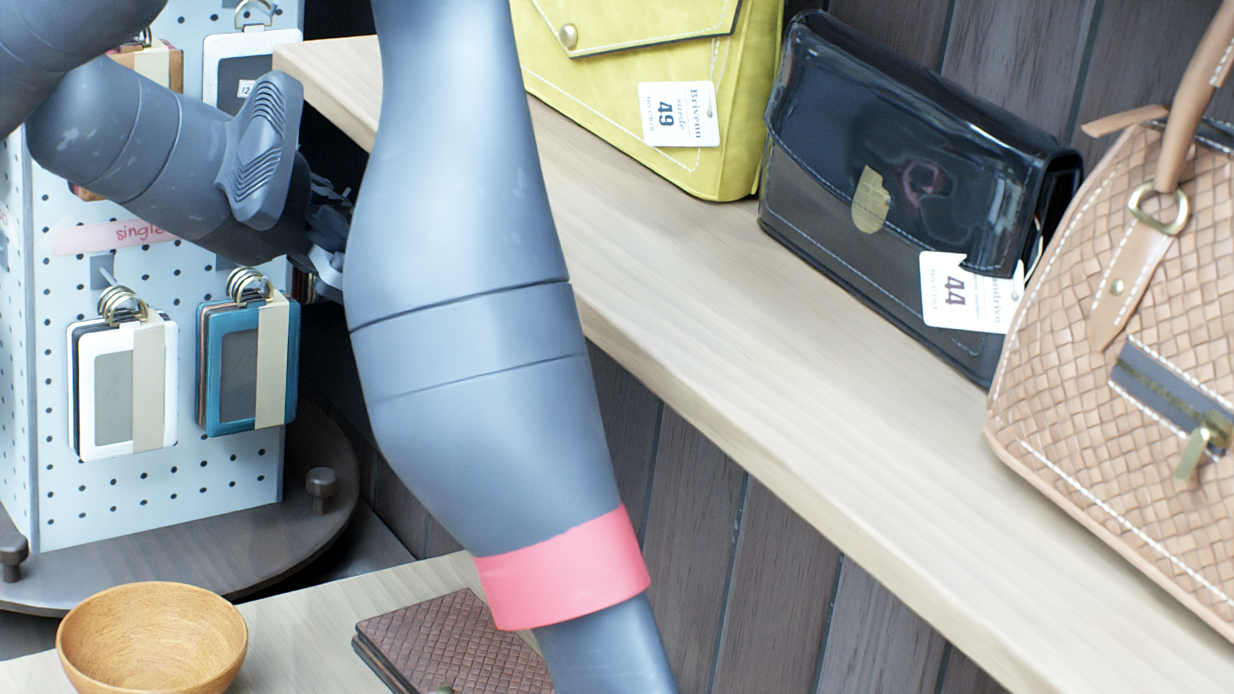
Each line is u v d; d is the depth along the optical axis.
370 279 0.773
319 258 1.138
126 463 1.557
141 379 1.459
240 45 1.401
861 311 0.962
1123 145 0.792
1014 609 0.745
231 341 1.487
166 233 1.483
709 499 1.300
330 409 1.805
